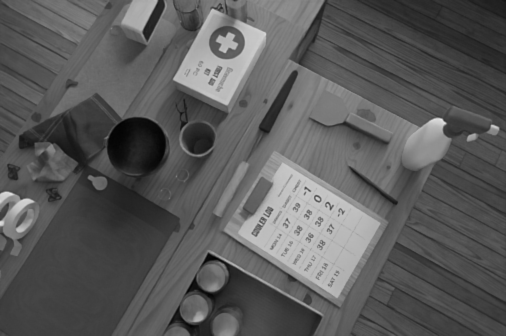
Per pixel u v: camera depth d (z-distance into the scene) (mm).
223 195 1011
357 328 1750
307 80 1086
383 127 1061
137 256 1023
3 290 1018
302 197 1026
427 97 1931
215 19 1075
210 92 1039
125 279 1014
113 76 1111
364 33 1993
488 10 2007
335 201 1024
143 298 1011
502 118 1908
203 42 1063
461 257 1798
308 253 1002
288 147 1054
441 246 1808
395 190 1031
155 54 1121
